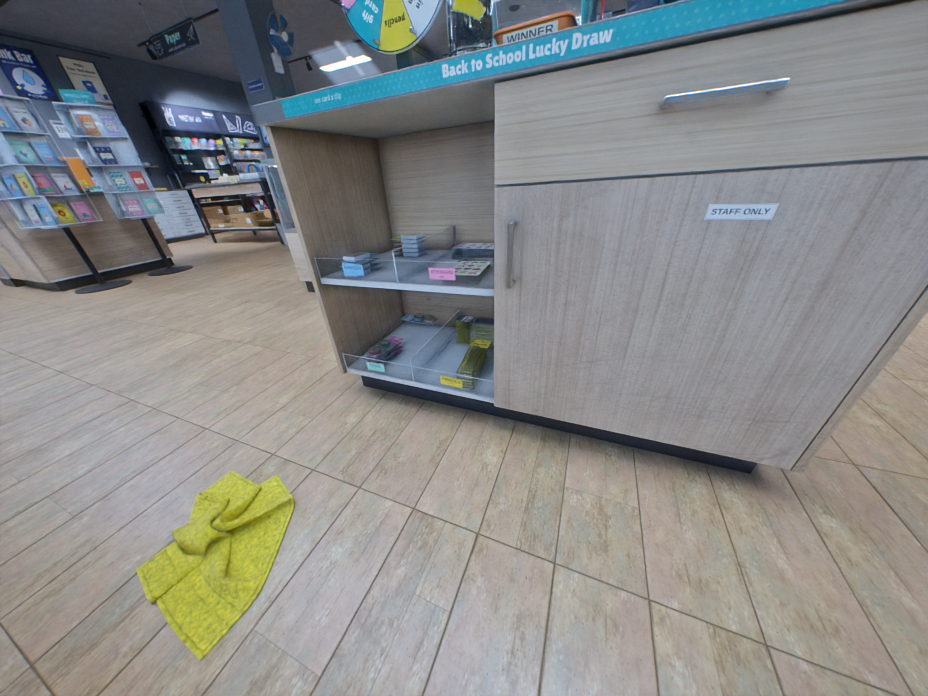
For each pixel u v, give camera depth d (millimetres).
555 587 591
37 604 629
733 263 536
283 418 1089
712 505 708
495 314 770
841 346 533
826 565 591
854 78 396
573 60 477
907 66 377
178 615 591
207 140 6470
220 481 862
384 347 1140
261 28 3504
